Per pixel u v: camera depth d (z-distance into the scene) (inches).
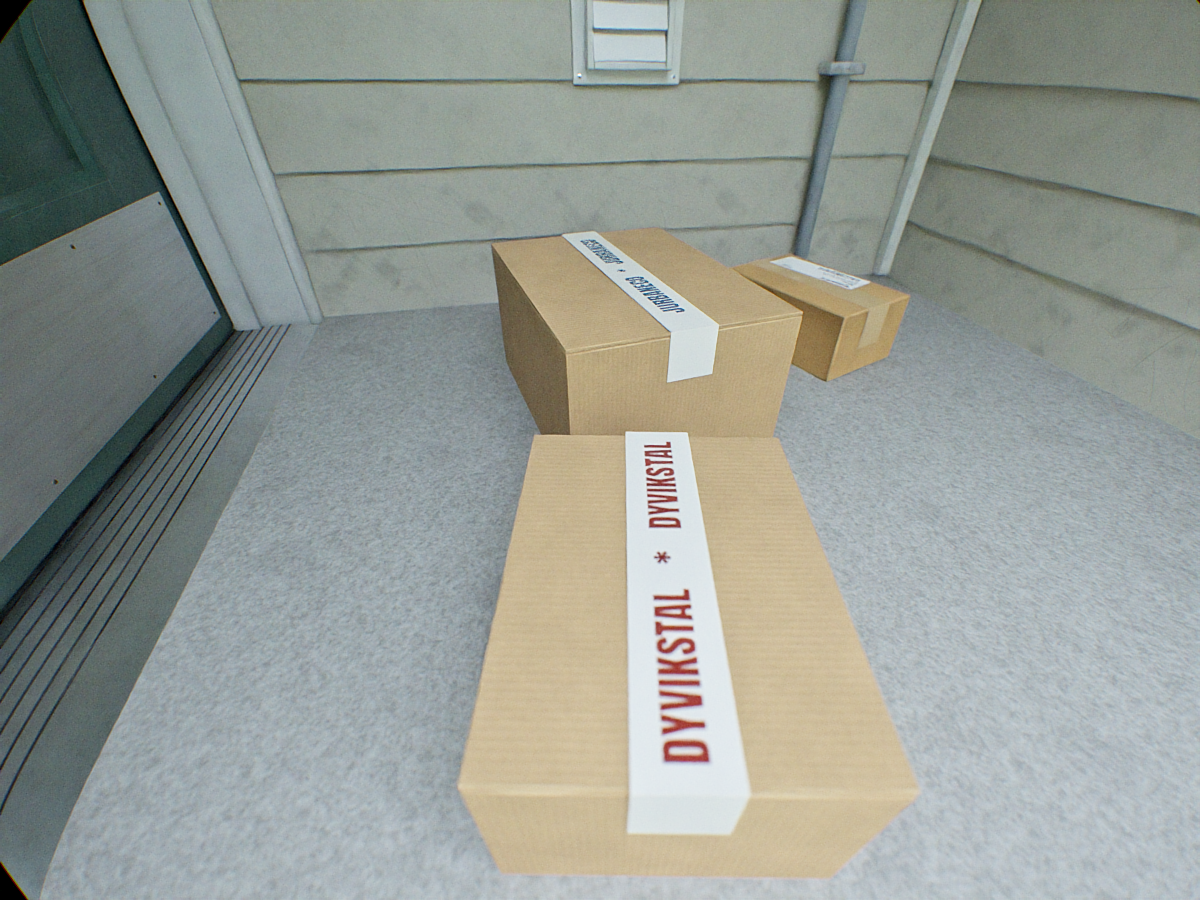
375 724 14.00
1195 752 13.54
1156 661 15.64
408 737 13.75
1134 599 17.45
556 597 11.11
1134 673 15.33
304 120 28.99
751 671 9.79
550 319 18.77
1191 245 24.32
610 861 10.67
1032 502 21.26
